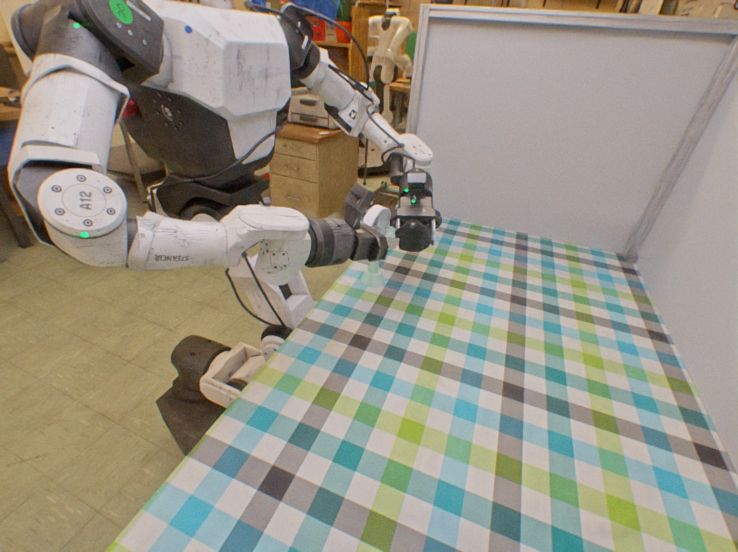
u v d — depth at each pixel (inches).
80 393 57.37
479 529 19.91
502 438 24.64
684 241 36.87
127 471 47.94
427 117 49.42
